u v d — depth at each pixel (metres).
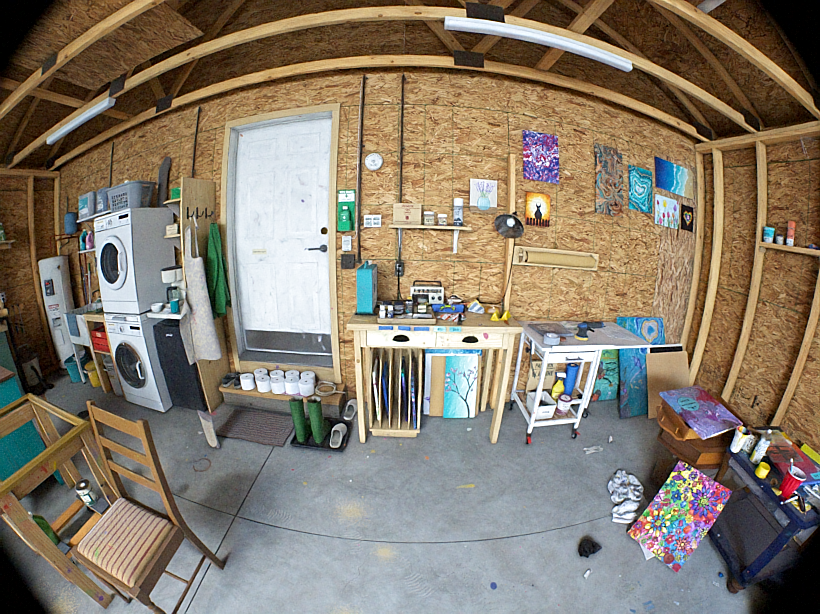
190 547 0.975
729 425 0.968
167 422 1.950
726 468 0.852
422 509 1.492
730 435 0.995
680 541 0.809
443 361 2.435
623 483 1.454
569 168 2.081
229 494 1.422
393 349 2.427
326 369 2.542
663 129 1.888
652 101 1.818
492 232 2.243
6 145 1.105
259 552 1.082
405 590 0.977
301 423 1.953
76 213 2.096
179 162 2.093
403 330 1.821
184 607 0.645
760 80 0.800
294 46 1.834
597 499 1.389
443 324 1.842
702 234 2.114
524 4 1.508
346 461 1.876
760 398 1.318
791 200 0.970
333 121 2.024
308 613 0.806
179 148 2.056
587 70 1.811
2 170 1.153
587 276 2.304
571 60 1.798
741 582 0.442
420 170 2.137
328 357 2.632
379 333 1.864
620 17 1.305
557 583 0.912
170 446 1.690
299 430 1.952
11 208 1.423
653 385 2.168
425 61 1.723
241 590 0.838
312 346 2.630
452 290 2.365
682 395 1.364
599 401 2.494
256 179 2.260
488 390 2.580
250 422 2.169
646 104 1.677
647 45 1.394
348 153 2.109
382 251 2.300
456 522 1.389
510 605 0.849
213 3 1.601
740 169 1.440
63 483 0.933
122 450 0.721
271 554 1.088
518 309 2.391
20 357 1.512
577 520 1.272
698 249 2.158
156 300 2.028
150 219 1.853
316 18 1.140
